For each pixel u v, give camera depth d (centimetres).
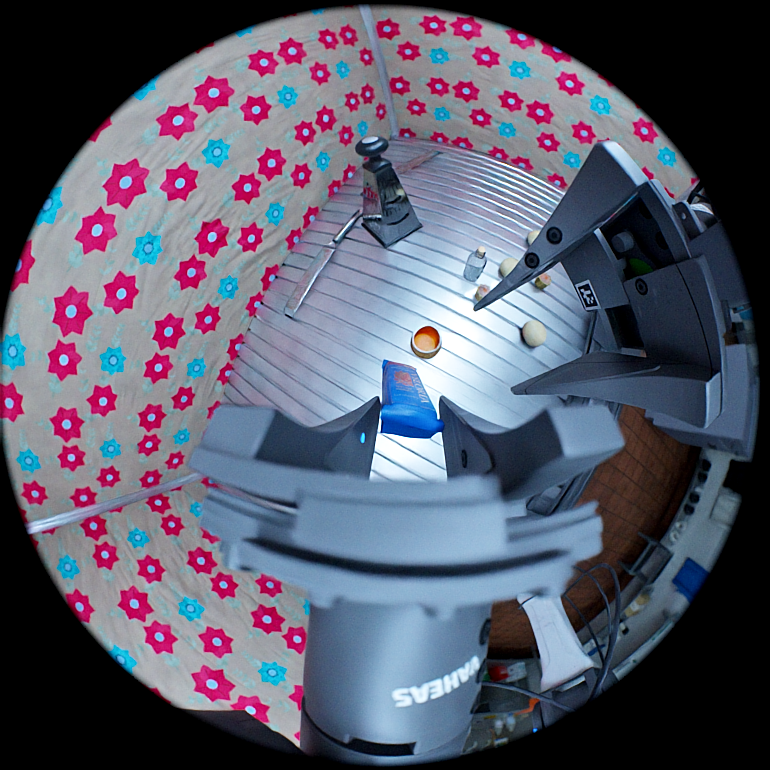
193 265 27.6
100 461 17.3
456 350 40.5
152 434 32.2
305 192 39.4
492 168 37.4
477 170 38.5
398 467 42.5
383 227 38.1
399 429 12.1
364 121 31.4
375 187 28.6
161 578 16.6
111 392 19.5
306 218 46.2
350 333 45.1
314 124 23.9
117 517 18.2
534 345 35.3
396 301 43.2
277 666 13.6
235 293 41.6
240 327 48.8
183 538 30.1
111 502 18.8
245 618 21.7
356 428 9.0
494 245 38.6
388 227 38.5
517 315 37.8
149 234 15.5
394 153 43.9
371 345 44.1
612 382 5.9
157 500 32.8
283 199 35.9
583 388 7.5
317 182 39.7
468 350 40.0
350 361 45.0
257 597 28.9
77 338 9.8
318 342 46.6
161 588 14.5
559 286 35.5
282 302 49.2
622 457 81.3
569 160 21.2
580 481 29.9
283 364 48.5
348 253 47.0
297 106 16.9
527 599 16.3
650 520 61.1
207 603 19.5
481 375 39.4
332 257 46.6
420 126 36.4
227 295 39.8
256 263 42.1
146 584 12.4
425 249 42.0
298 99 15.2
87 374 13.3
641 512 67.7
